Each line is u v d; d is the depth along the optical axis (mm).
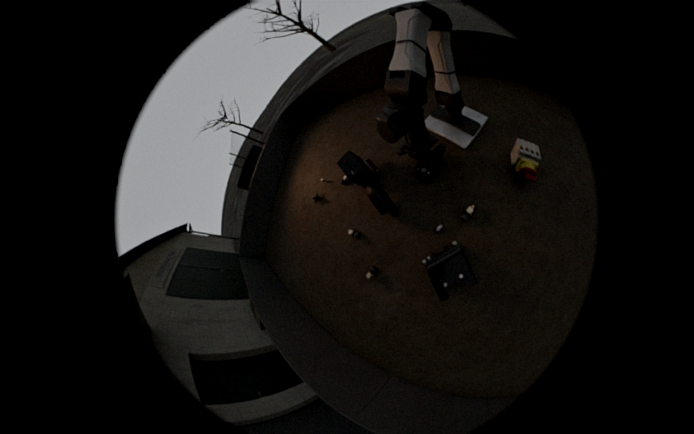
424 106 434
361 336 449
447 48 98
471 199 318
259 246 1140
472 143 317
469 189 324
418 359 295
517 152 175
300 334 480
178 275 1245
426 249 384
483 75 217
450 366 217
